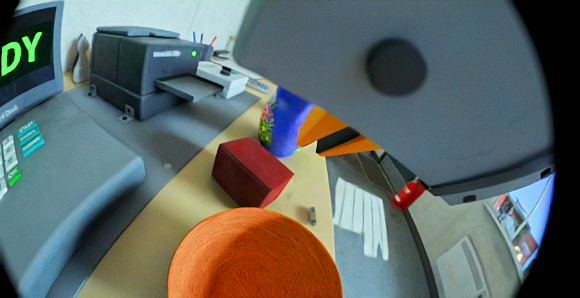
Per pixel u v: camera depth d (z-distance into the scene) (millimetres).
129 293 69
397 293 781
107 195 98
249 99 487
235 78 424
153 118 241
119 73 182
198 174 200
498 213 444
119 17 295
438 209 1279
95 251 75
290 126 245
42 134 74
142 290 77
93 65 184
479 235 583
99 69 185
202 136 258
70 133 103
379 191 2041
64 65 198
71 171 82
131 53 163
